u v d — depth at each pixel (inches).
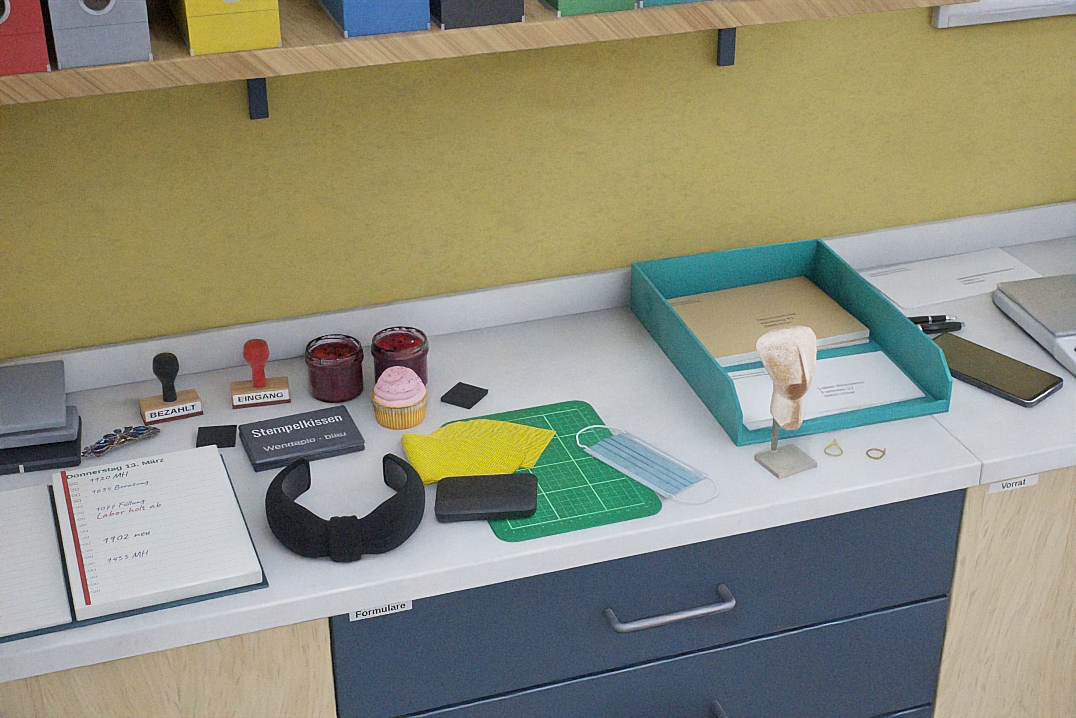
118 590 57.85
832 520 66.57
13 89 53.74
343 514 63.44
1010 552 70.86
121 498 63.16
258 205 71.51
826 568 67.70
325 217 72.81
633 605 65.17
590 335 76.82
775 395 64.71
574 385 72.52
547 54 72.68
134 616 57.71
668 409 70.59
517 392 71.98
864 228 82.72
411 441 66.82
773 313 77.31
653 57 74.45
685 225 79.16
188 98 68.30
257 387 70.84
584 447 67.59
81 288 70.61
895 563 68.88
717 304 78.19
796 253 80.37
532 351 75.41
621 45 73.65
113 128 67.85
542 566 61.62
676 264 78.64
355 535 59.79
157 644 57.59
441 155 73.26
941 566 69.86
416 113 71.94
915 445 67.83
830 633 69.54
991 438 68.30
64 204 68.65
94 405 71.12
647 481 65.20
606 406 70.84
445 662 63.36
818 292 79.31
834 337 75.21
